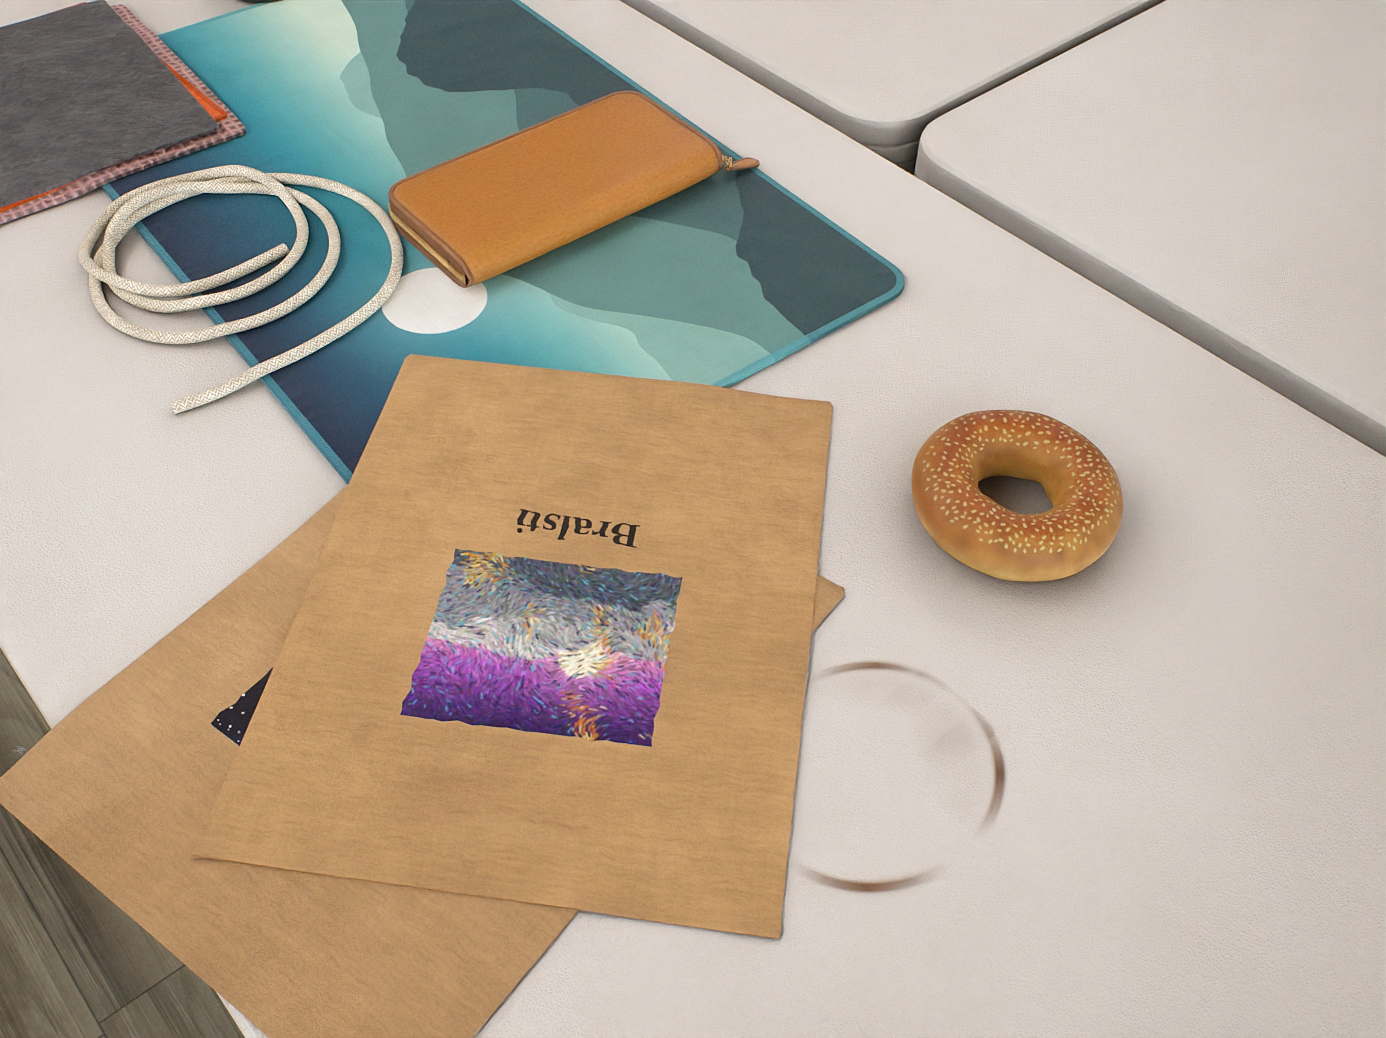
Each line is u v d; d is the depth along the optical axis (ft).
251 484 2.217
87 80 2.993
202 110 2.914
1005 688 1.955
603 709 1.914
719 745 1.875
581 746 1.872
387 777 1.836
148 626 2.016
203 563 2.101
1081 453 2.131
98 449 2.268
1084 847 1.783
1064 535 2.020
